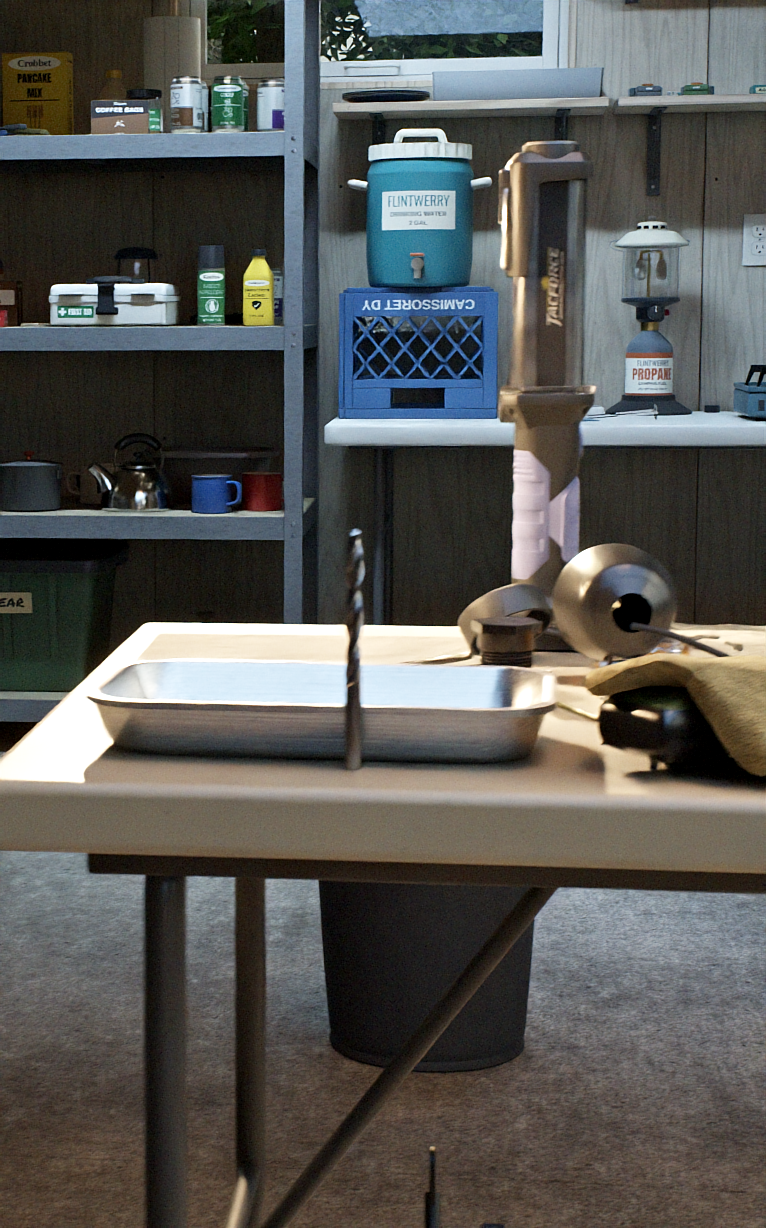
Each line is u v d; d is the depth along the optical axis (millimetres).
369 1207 2466
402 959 2869
